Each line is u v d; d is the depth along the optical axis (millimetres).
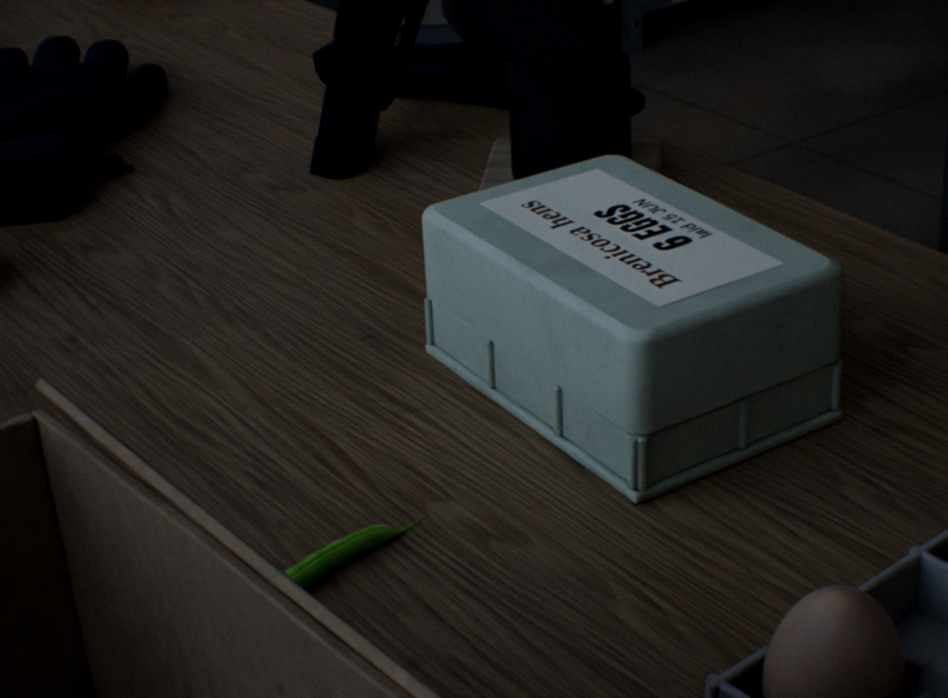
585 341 634
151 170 958
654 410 622
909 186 2927
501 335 687
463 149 961
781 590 585
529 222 698
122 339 776
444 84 1041
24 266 853
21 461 460
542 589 594
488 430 690
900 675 483
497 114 1007
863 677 474
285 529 634
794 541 610
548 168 860
